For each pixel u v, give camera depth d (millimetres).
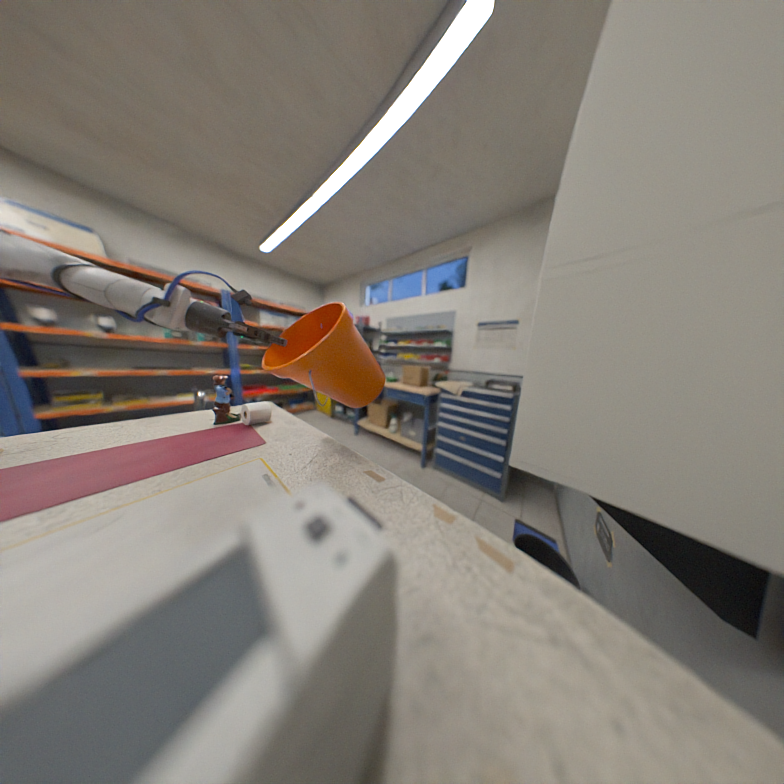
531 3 857
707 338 231
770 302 214
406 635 187
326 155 1350
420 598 211
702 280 230
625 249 258
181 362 2504
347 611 108
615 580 659
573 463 308
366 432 2730
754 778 167
